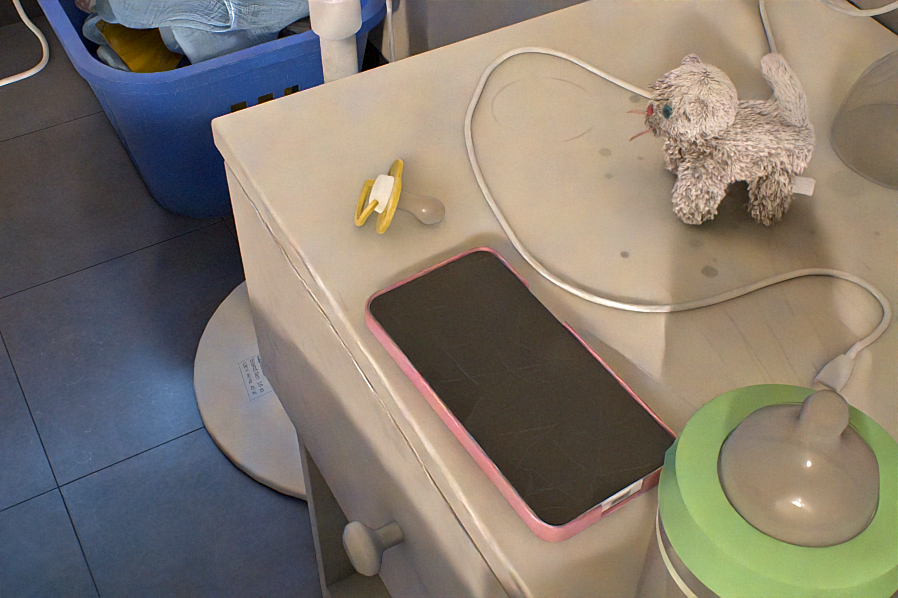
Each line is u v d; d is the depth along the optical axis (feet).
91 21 5.000
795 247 1.817
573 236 1.830
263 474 3.776
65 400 4.051
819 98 2.097
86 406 4.033
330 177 1.926
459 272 1.724
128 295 4.416
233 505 3.750
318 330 1.882
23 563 3.592
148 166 4.484
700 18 2.282
